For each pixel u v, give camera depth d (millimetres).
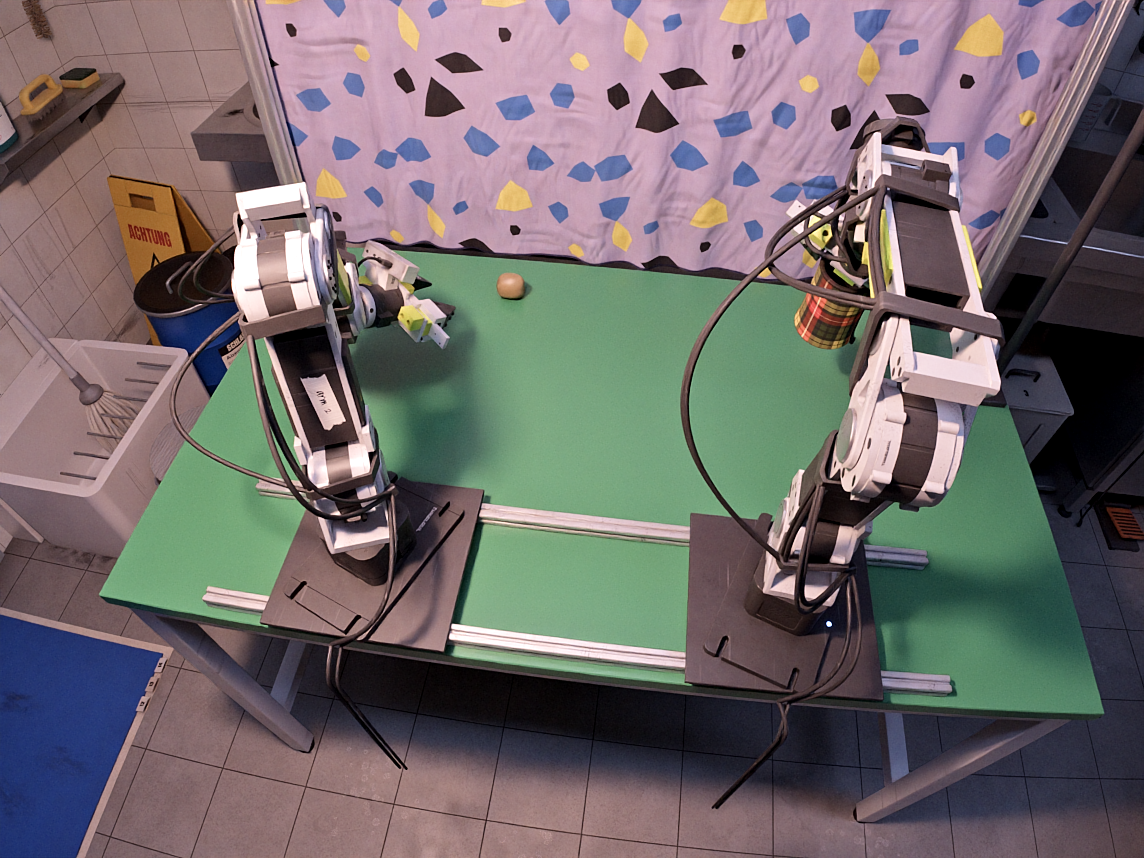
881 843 1325
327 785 1381
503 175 1148
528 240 1249
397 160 1151
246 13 925
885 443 455
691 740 1467
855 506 605
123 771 1365
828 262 868
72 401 1761
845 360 1115
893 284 472
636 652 771
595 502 925
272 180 1988
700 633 780
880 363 453
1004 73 906
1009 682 767
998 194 1046
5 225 1586
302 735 1368
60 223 1777
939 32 876
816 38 914
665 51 951
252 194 585
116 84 1702
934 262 488
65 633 1557
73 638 1550
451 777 1404
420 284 1040
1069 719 757
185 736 1426
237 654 1558
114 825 1291
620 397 1049
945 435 451
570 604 829
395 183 1182
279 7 962
